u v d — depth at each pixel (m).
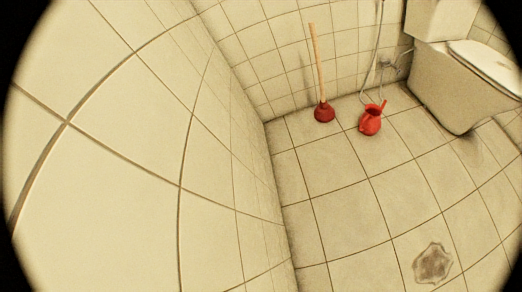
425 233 0.419
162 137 0.177
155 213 0.133
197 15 0.404
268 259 0.370
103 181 0.088
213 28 0.485
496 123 0.373
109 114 0.104
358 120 0.796
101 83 0.094
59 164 0.053
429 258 0.364
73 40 0.057
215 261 0.191
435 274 0.319
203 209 0.216
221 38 0.532
